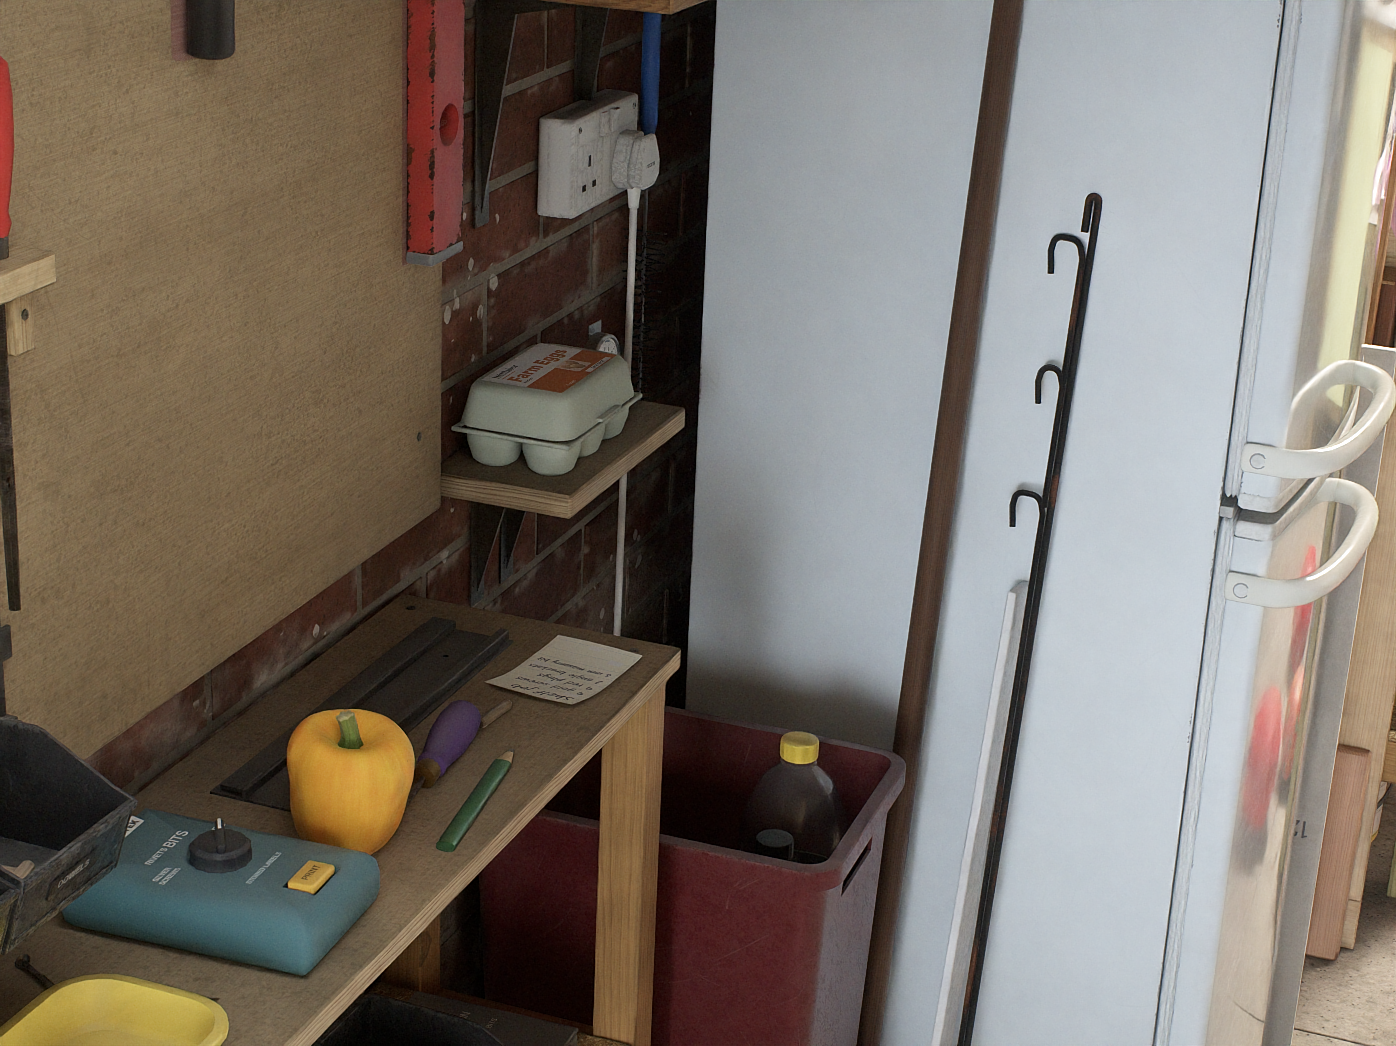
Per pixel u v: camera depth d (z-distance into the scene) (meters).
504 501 2.035
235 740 1.782
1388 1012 3.205
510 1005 2.134
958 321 2.244
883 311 2.319
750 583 2.461
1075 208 2.221
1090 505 2.307
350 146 1.760
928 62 2.226
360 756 1.580
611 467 2.085
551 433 2.026
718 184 2.337
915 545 2.384
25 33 1.385
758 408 2.397
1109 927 2.442
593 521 2.434
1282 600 2.257
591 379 2.071
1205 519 2.271
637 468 2.523
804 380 2.370
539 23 2.119
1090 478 2.299
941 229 2.272
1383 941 3.371
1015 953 2.489
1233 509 2.263
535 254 2.198
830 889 2.101
